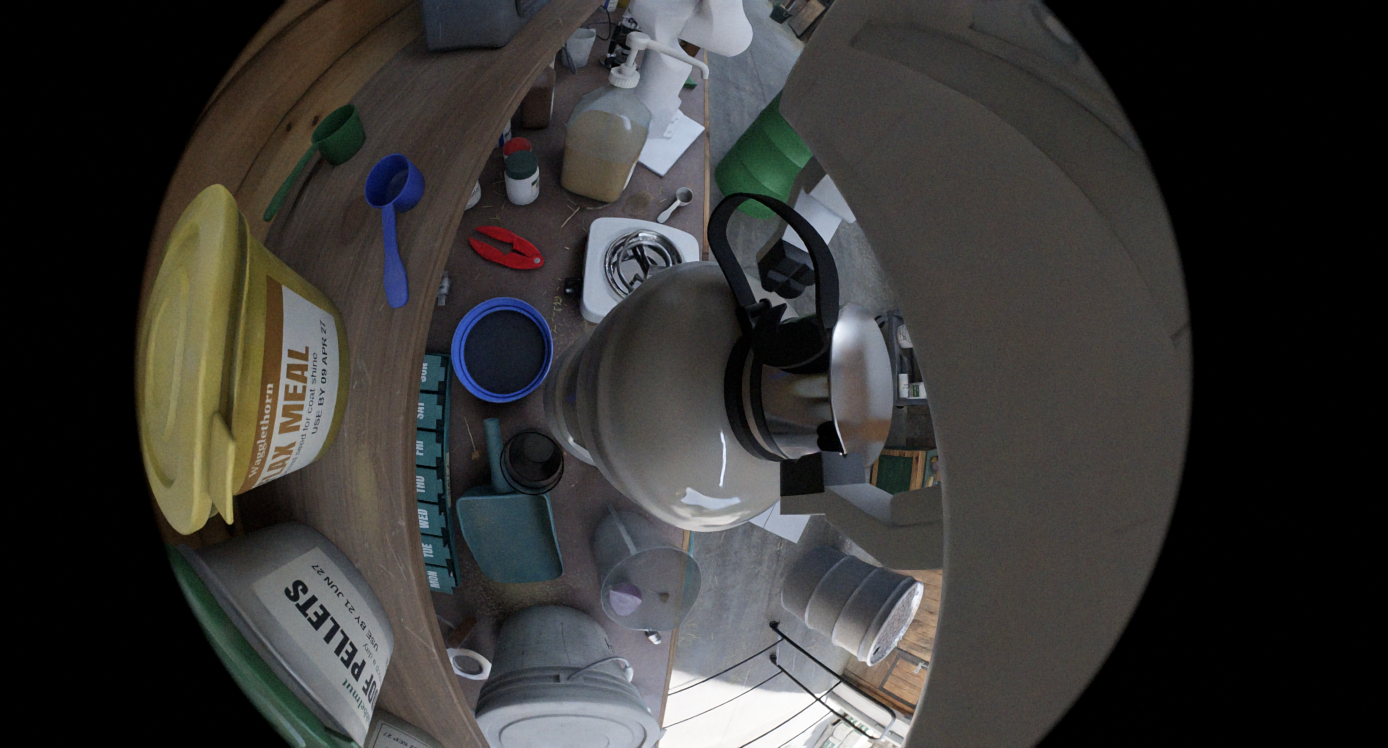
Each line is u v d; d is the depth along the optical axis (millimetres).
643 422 99
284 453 63
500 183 491
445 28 107
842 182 52
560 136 545
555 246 525
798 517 1774
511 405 474
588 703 210
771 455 104
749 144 1425
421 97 142
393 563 120
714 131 1896
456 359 430
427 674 103
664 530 545
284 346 61
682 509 106
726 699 1449
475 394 424
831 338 71
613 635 477
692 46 651
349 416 123
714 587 1519
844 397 71
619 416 102
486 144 173
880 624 948
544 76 381
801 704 1736
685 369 100
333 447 114
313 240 109
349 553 105
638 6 265
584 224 549
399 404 139
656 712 469
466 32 124
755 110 2155
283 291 60
